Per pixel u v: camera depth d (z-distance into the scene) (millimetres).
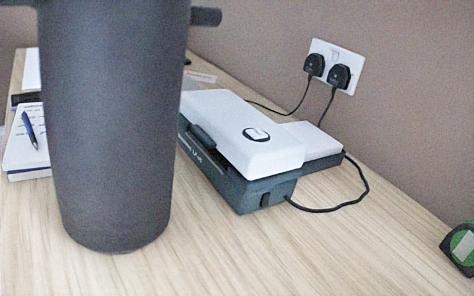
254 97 806
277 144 385
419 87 488
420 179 511
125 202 268
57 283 267
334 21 616
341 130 653
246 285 311
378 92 561
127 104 222
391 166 560
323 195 476
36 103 527
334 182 514
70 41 190
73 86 206
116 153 239
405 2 475
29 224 320
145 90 225
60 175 256
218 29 993
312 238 388
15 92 609
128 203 271
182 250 338
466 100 420
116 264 303
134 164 252
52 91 215
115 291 276
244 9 863
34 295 248
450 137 453
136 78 215
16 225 313
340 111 647
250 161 357
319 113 698
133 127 234
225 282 310
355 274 343
